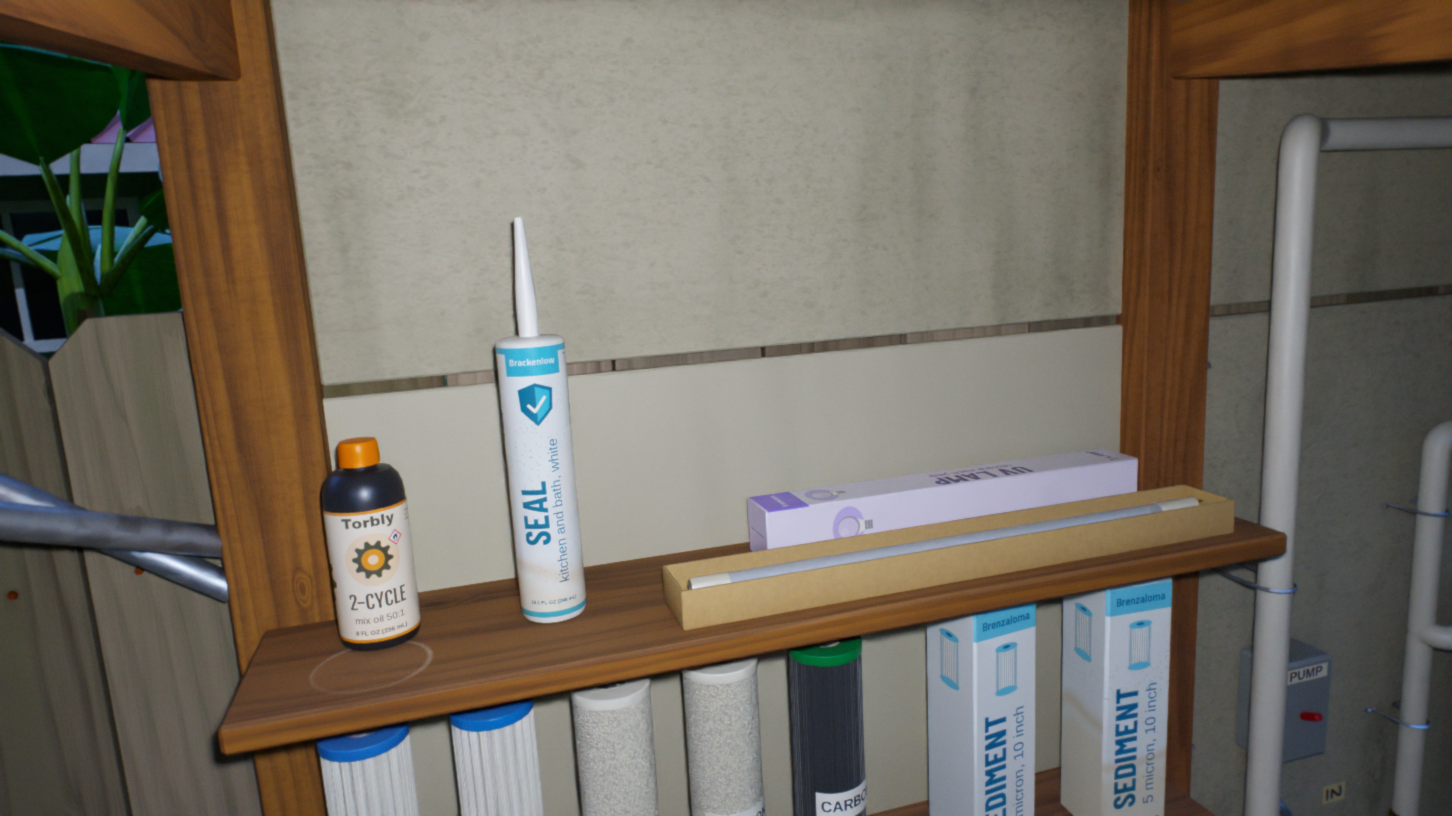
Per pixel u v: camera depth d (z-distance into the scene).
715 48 0.768
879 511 0.798
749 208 0.799
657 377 0.796
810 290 0.827
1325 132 0.882
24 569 0.688
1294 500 0.900
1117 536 0.761
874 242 0.839
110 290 2.755
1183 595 0.969
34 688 0.702
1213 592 1.010
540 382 0.650
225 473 0.676
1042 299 0.901
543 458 0.659
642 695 0.706
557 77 0.735
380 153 0.705
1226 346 0.962
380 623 0.646
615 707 0.692
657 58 0.756
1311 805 1.111
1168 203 0.886
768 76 0.785
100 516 0.615
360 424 0.729
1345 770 1.119
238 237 0.654
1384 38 0.670
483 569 0.777
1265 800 0.957
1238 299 0.973
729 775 0.739
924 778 0.947
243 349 0.666
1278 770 0.952
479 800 0.685
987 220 0.870
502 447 0.765
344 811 0.652
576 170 0.750
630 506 0.807
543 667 0.613
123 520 0.626
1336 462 1.035
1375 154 0.998
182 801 0.747
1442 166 1.030
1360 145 0.936
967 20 0.832
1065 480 0.852
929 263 0.859
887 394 0.865
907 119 0.830
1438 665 1.140
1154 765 0.866
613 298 0.776
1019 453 0.919
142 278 3.956
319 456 0.693
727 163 0.787
